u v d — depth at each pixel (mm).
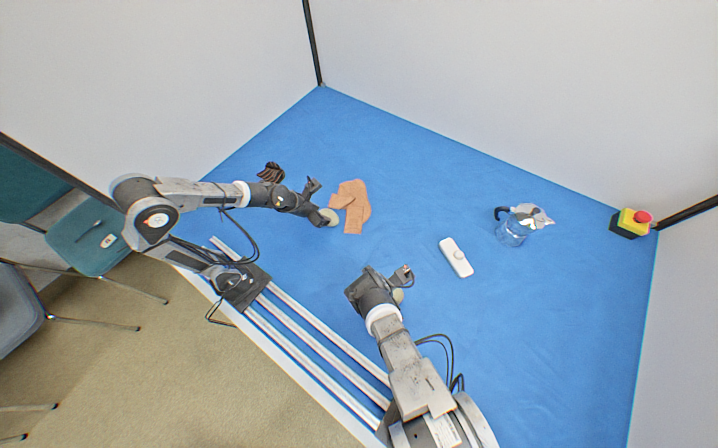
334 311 720
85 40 568
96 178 708
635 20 538
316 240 833
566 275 751
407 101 1034
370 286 437
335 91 1228
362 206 888
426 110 1012
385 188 930
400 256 796
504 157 962
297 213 679
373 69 1016
